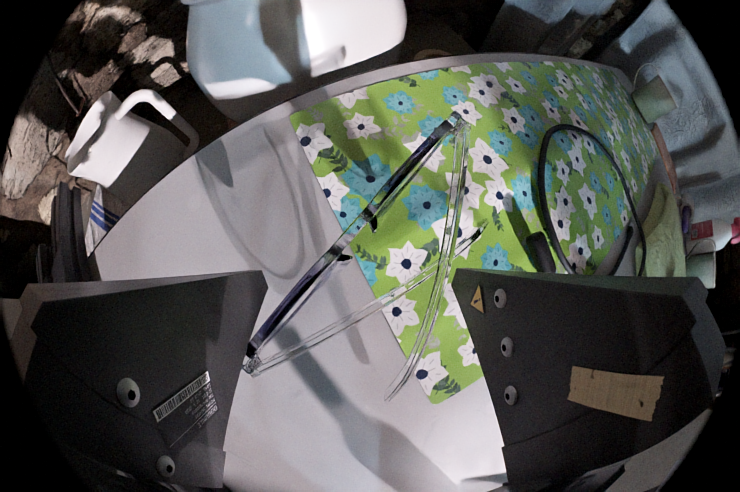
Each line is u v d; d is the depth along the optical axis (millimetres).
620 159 167
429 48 369
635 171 171
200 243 123
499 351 60
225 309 62
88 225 249
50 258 78
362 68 167
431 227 132
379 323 127
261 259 125
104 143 108
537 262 129
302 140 134
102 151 110
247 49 114
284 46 120
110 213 262
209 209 126
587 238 144
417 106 144
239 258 124
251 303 81
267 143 133
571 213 144
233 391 57
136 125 152
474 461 118
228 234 125
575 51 608
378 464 114
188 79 284
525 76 162
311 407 117
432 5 354
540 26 296
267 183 131
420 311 128
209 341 51
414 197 135
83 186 237
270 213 129
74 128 119
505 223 139
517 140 148
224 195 127
